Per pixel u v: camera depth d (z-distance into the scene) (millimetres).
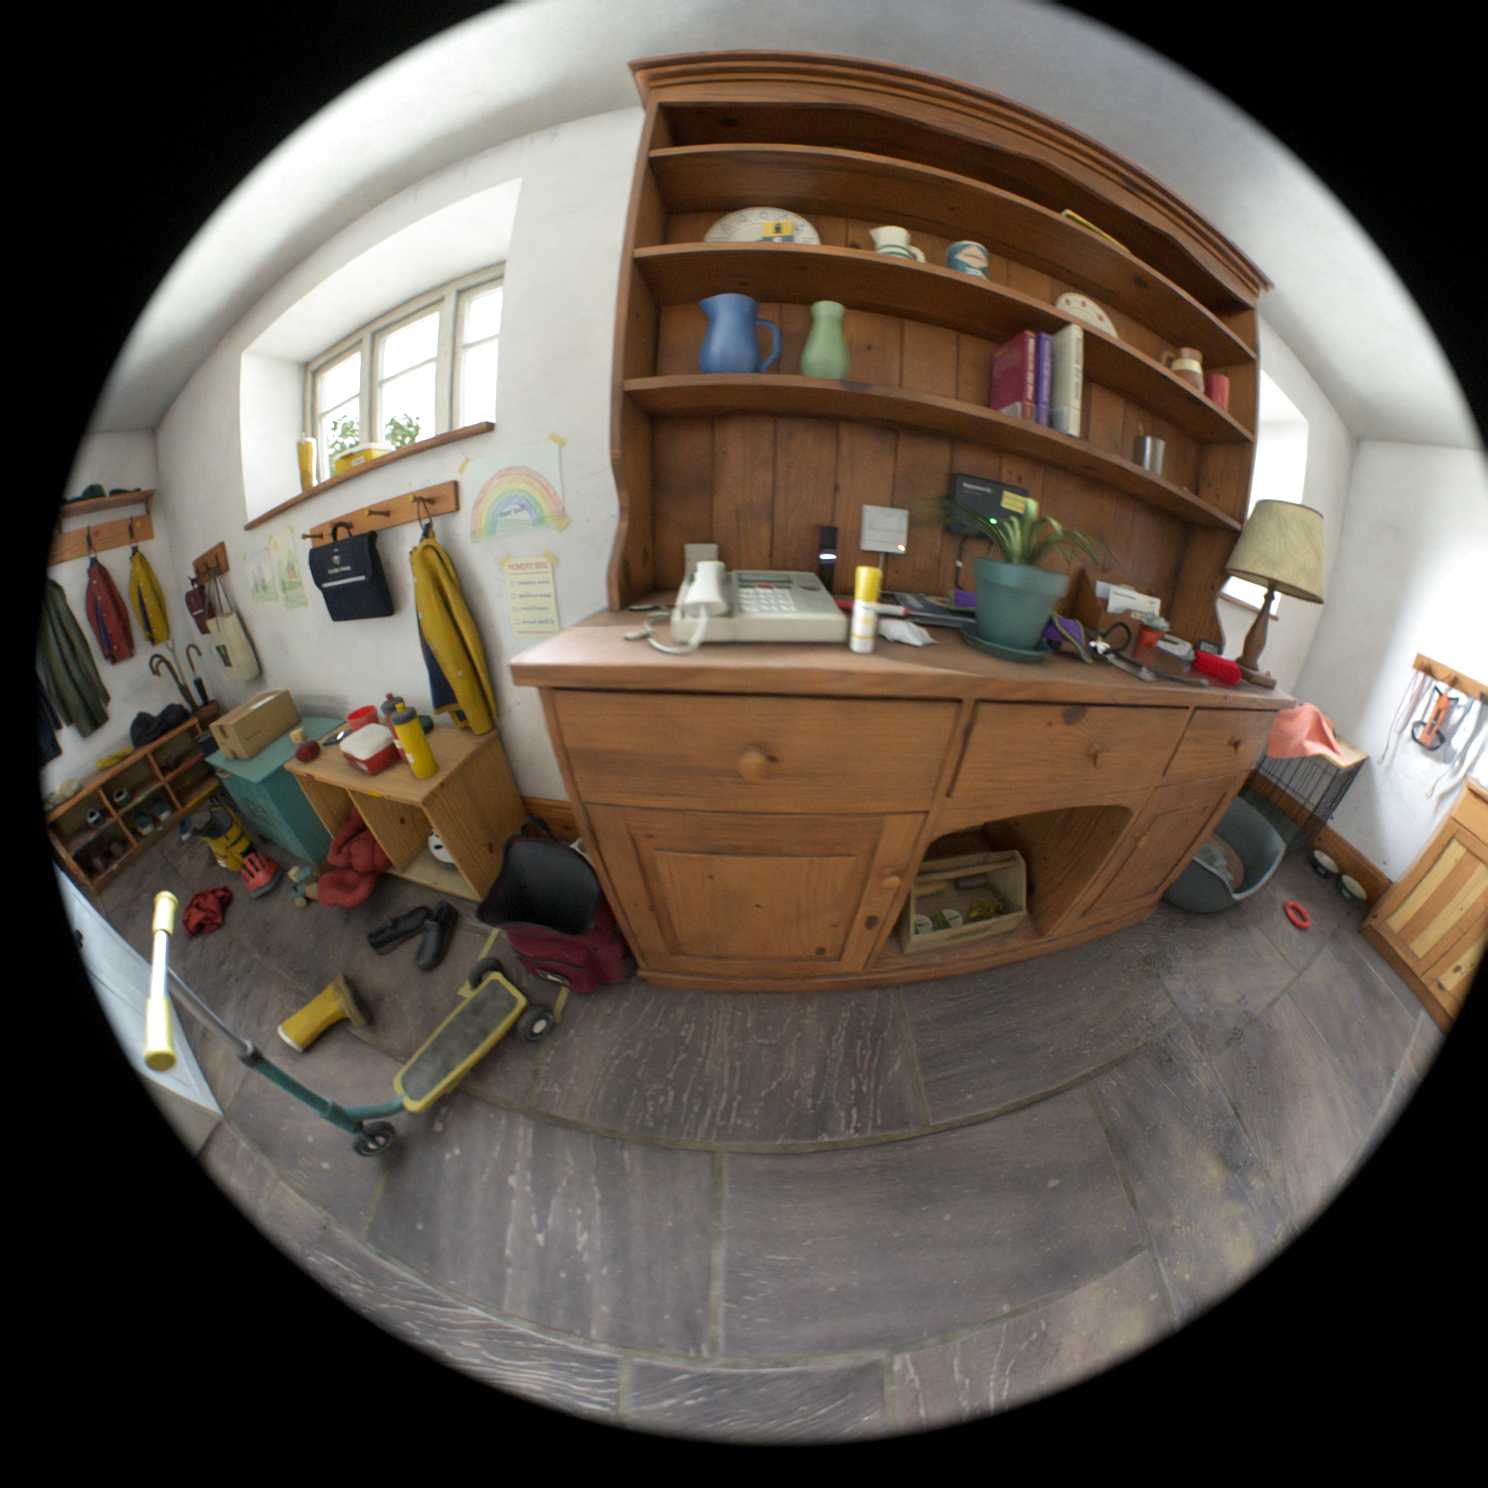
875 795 479
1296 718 743
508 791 987
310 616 747
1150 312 395
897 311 508
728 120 240
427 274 478
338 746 725
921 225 403
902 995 747
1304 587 336
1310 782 871
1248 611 832
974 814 511
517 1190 258
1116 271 333
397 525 674
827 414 603
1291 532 338
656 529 725
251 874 502
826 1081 564
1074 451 517
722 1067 585
